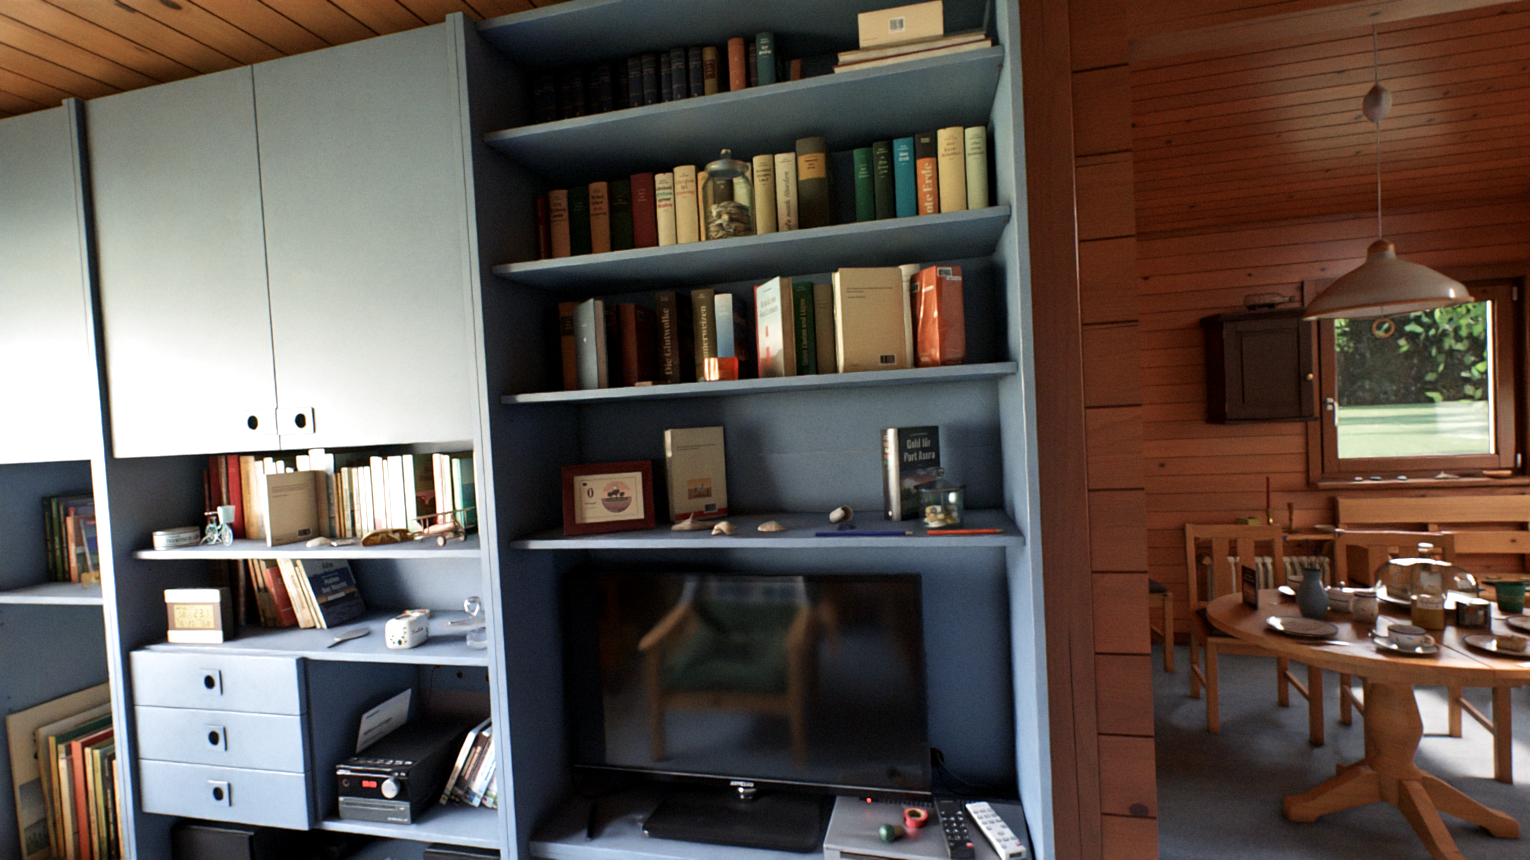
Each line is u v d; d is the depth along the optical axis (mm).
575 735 1484
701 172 1386
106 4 1329
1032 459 1062
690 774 1423
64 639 1848
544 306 1495
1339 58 2711
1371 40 2621
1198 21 1332
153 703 1537
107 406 1533
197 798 1518
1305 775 2654
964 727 1444
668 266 1329
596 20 1286
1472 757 2717
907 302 1295
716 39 1373
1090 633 1271
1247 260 3937
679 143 1364
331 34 1468
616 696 1457
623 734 1456
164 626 1627
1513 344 3699
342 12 1394
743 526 1350
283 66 1382
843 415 1478
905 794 1320
